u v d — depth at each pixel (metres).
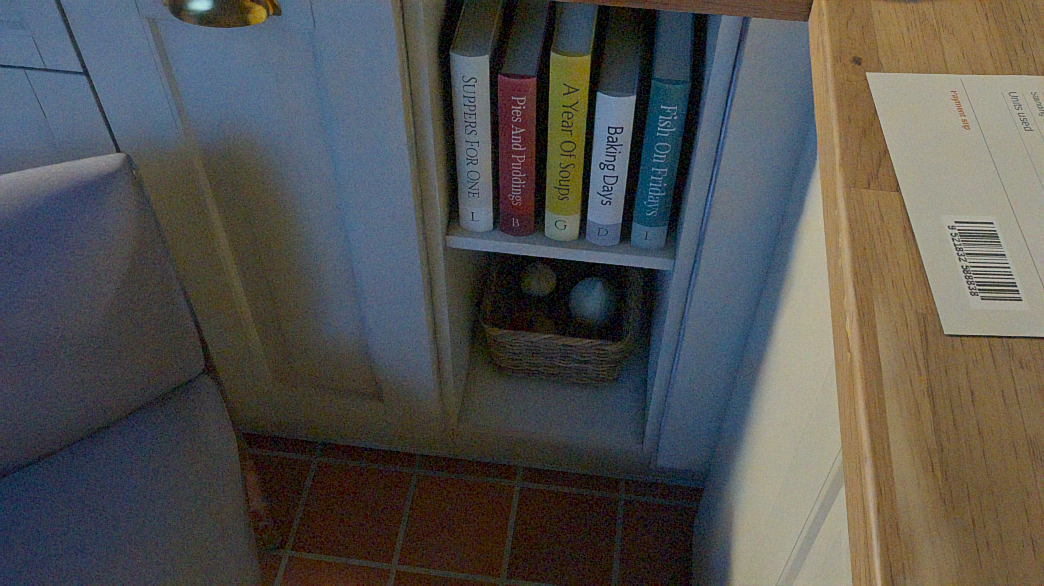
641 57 1.285
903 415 0.474
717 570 1.133
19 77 0.944
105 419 0.978
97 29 0.887
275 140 0.963
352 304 1.154
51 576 0.859
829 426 0.663
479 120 0.966
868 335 0.505
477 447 1.471
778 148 0.888
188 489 0.958
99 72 0.926
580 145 0.976
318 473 1.481
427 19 0.873
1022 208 0.562
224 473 1.007
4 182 0.833
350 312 1.165
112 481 0.939
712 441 1.258
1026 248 0.542
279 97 0.921
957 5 0.690
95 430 0.984
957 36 0.667
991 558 0.428
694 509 1.448
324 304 1.151
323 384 1.289
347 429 1.482
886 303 0.518
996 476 0.454
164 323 0.958
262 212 1.045
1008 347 0.501
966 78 0.637
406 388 1.259
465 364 1.364
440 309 1.160
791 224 0.897
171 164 1.006
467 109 0.956
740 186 0.928
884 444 0.464
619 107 0.930
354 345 1.213
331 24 0.850
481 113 0.960
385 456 1.501
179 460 0.977
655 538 1.419
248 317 1.196
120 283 0.891
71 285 0.859
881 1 0.692
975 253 0.540
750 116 0.865
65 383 0.903
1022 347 0.501
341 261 1.097
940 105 0.619
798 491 0.738
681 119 0.934
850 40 0.663
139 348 0.946
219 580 0.915
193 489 0.961
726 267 1.013
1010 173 0.580
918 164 0.585
